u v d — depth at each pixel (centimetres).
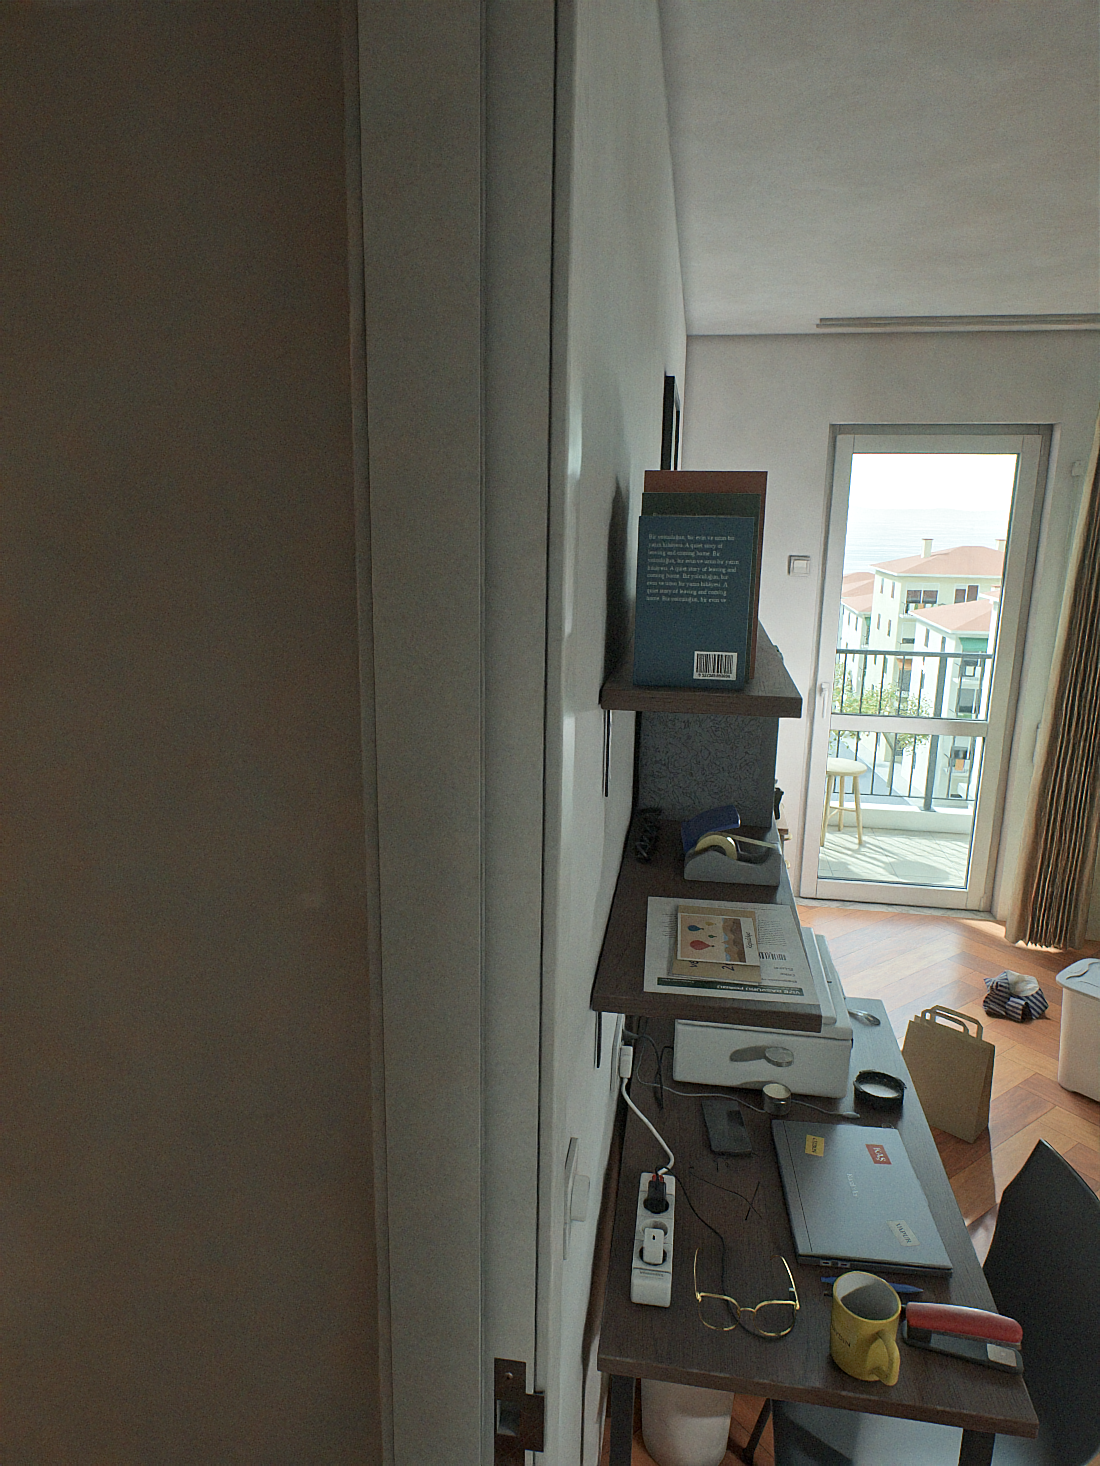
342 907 96.4
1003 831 443.7
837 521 427.2
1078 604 382.3
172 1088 104.8
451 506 64.0
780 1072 181.5
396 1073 74.4
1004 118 185.2
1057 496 403.2
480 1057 73.1
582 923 101.7
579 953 100.2
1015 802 433.7
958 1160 278.9
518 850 69.9
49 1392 118.0
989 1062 289.7
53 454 90.8
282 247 83.1
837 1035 178.0
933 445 413.9
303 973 98.9
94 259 86.1
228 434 87.6
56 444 90.5
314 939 97.8
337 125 80.2
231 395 86.7
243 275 84.2
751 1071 182.4
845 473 422.3
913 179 219.2
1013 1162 278.4
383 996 73.1
